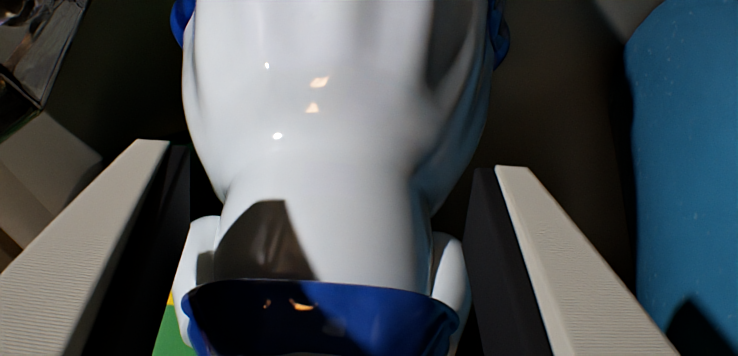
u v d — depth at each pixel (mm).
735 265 99
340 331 76
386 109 93
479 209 75
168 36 157
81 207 64
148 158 74
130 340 56
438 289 85
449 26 101
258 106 94
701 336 100
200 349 81
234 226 87
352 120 93
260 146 94
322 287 76
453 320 82
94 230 61
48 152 180
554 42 153
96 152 180
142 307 60
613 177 178
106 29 156
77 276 54
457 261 89
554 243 64
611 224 189
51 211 195
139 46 159
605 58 155
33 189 189
